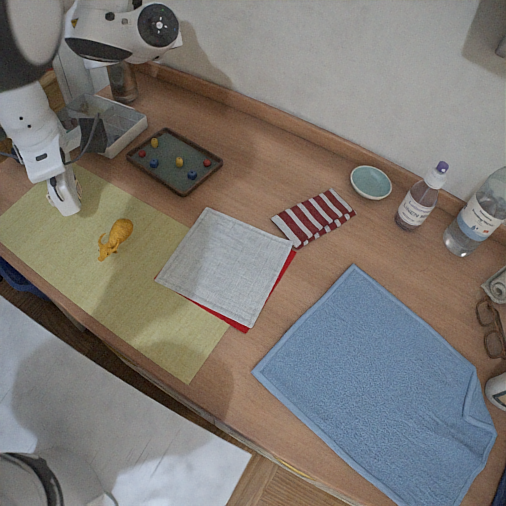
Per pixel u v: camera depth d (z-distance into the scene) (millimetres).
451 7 492
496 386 532
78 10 446
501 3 446
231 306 620
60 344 528
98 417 477
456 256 716
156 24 473
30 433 453
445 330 624
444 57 563
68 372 507
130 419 481
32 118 492
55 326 1457
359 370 573
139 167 767
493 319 603
